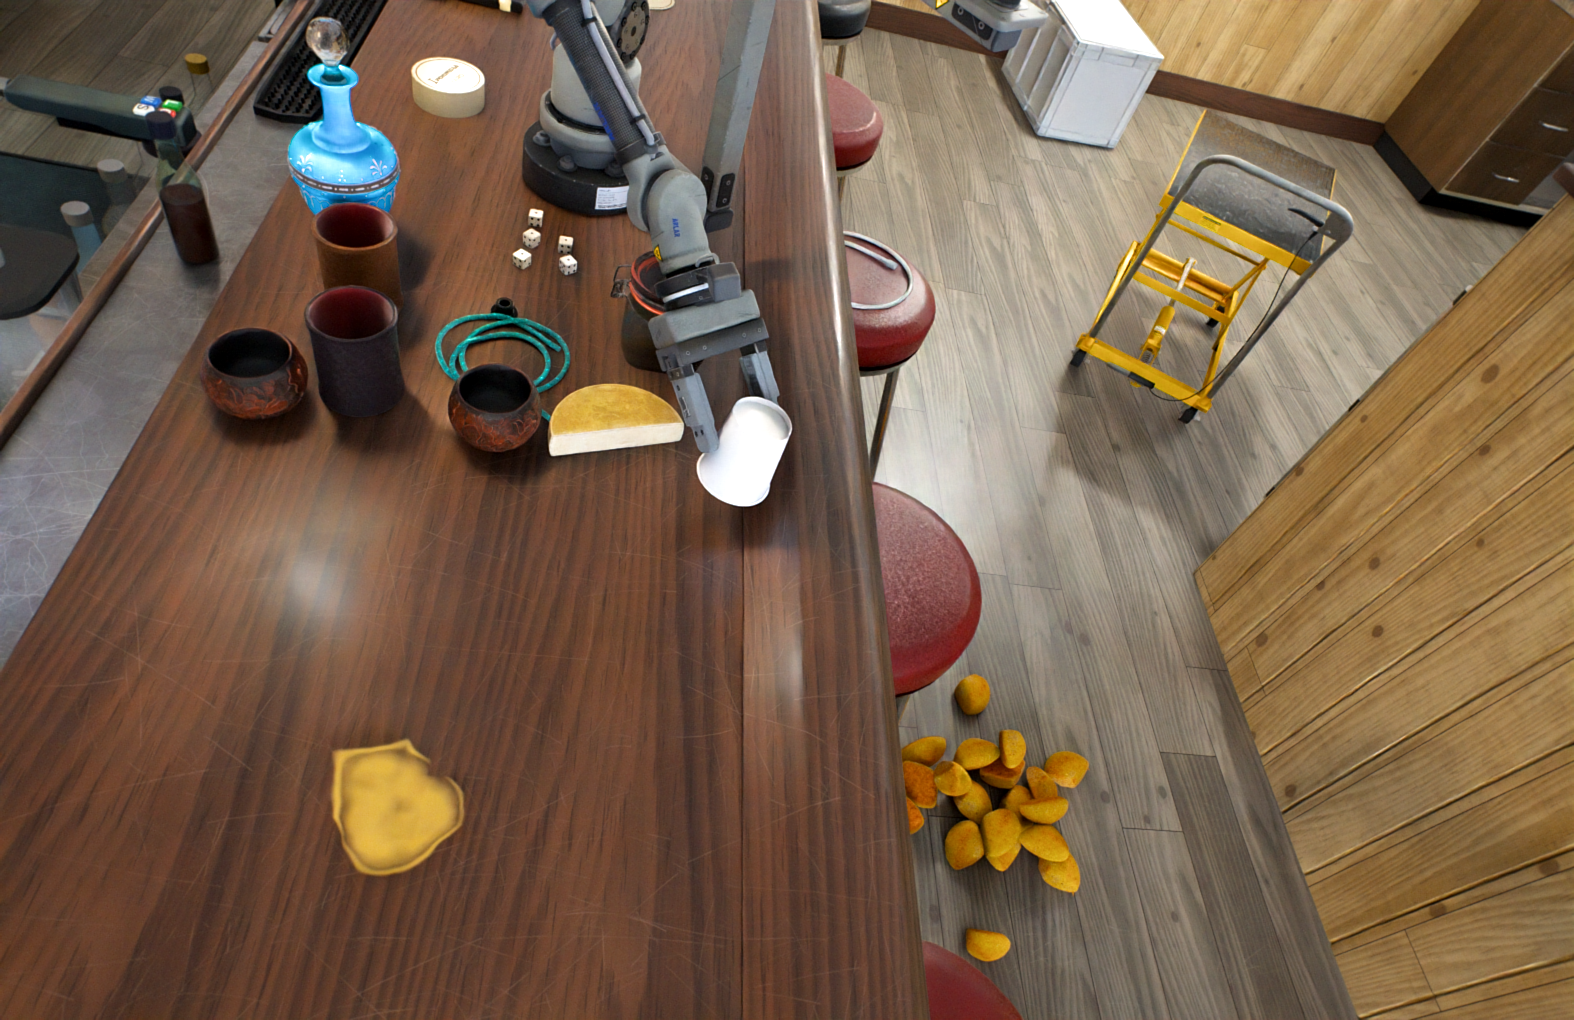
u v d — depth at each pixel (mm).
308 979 617
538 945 662
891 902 705
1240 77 4659
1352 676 2013
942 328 3040
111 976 596
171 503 813
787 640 844
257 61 1285
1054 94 3974
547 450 948
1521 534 1689
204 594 768
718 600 881
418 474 893
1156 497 2761
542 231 1167
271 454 869
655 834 730
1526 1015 1586
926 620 1315
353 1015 611
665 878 711
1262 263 3022
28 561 781
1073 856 1974
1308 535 2190
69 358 919
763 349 898
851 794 754
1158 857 2018
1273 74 4651
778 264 1195
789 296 1150
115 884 627
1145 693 2292
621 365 1049
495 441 899
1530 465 1689
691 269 854
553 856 702
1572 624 1585
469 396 943
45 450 849
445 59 1301
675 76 1494
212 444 861
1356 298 3836
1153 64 3903
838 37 2666
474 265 1099
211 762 688
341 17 1408
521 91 1362
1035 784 1989
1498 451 1752
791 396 1038
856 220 3329
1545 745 1603
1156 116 4542
